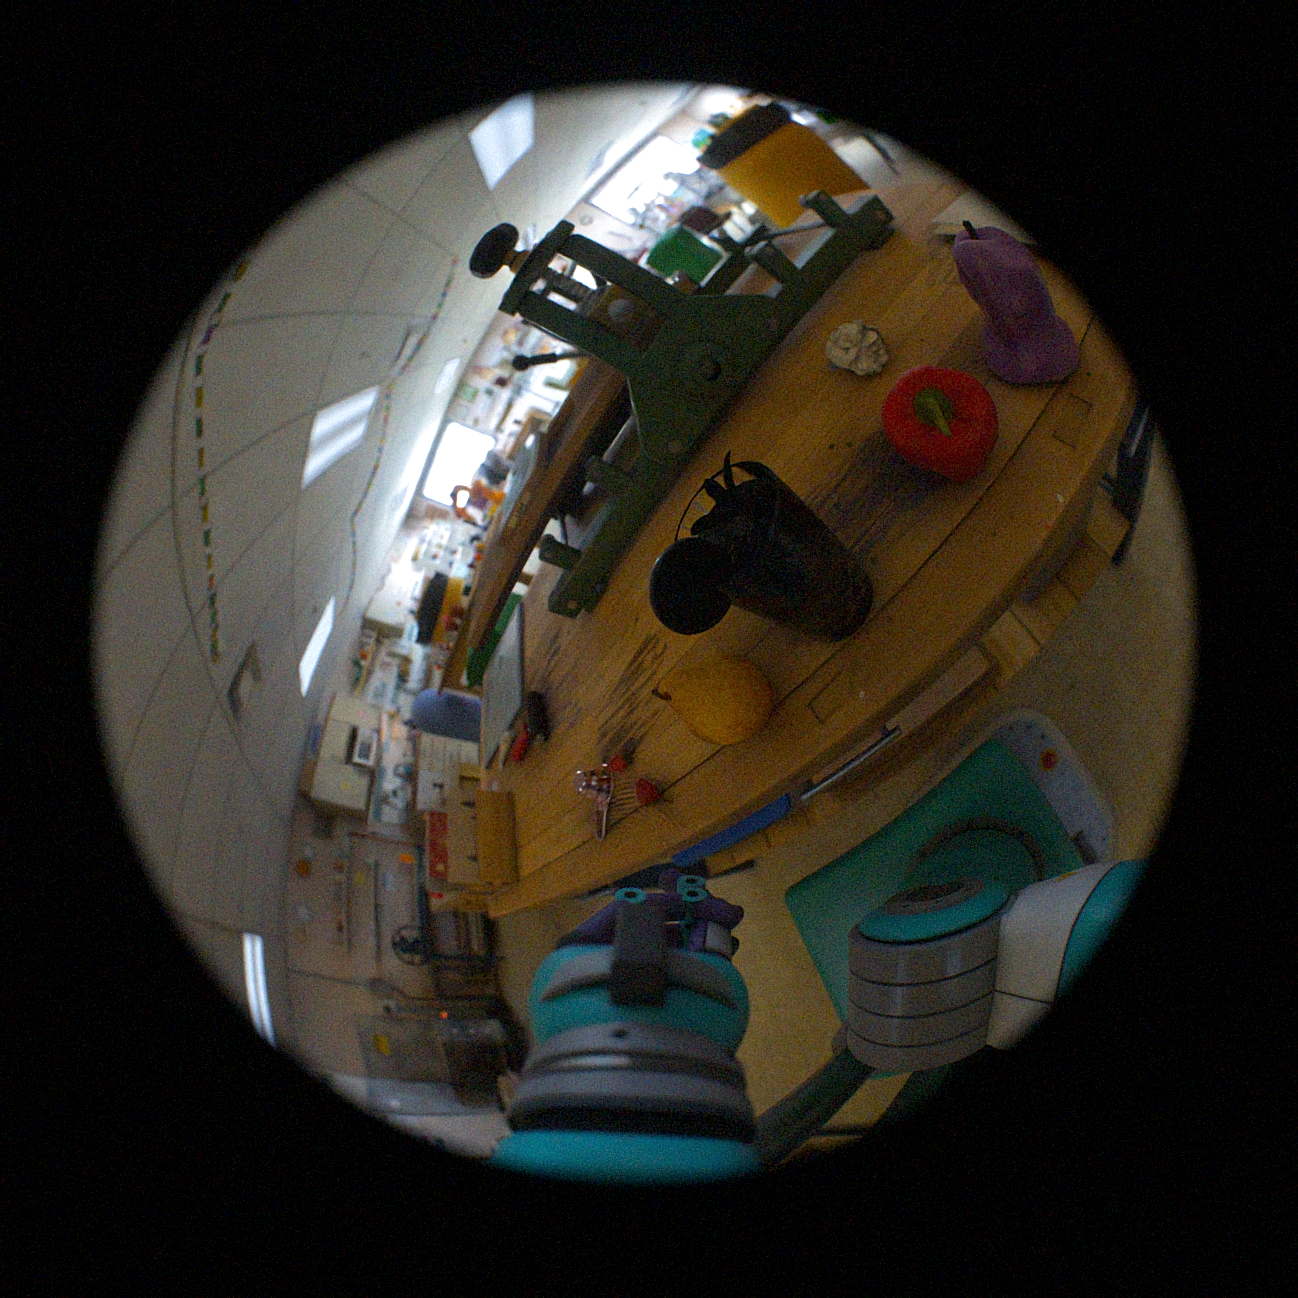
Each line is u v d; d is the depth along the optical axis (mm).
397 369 2330
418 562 6315
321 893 2273
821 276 299
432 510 7458
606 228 4109
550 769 590
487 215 1579
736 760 302
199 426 428
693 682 252
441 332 2880
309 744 3277
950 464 161
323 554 2590
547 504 516
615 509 507
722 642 356
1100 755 386
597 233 4164
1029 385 133
